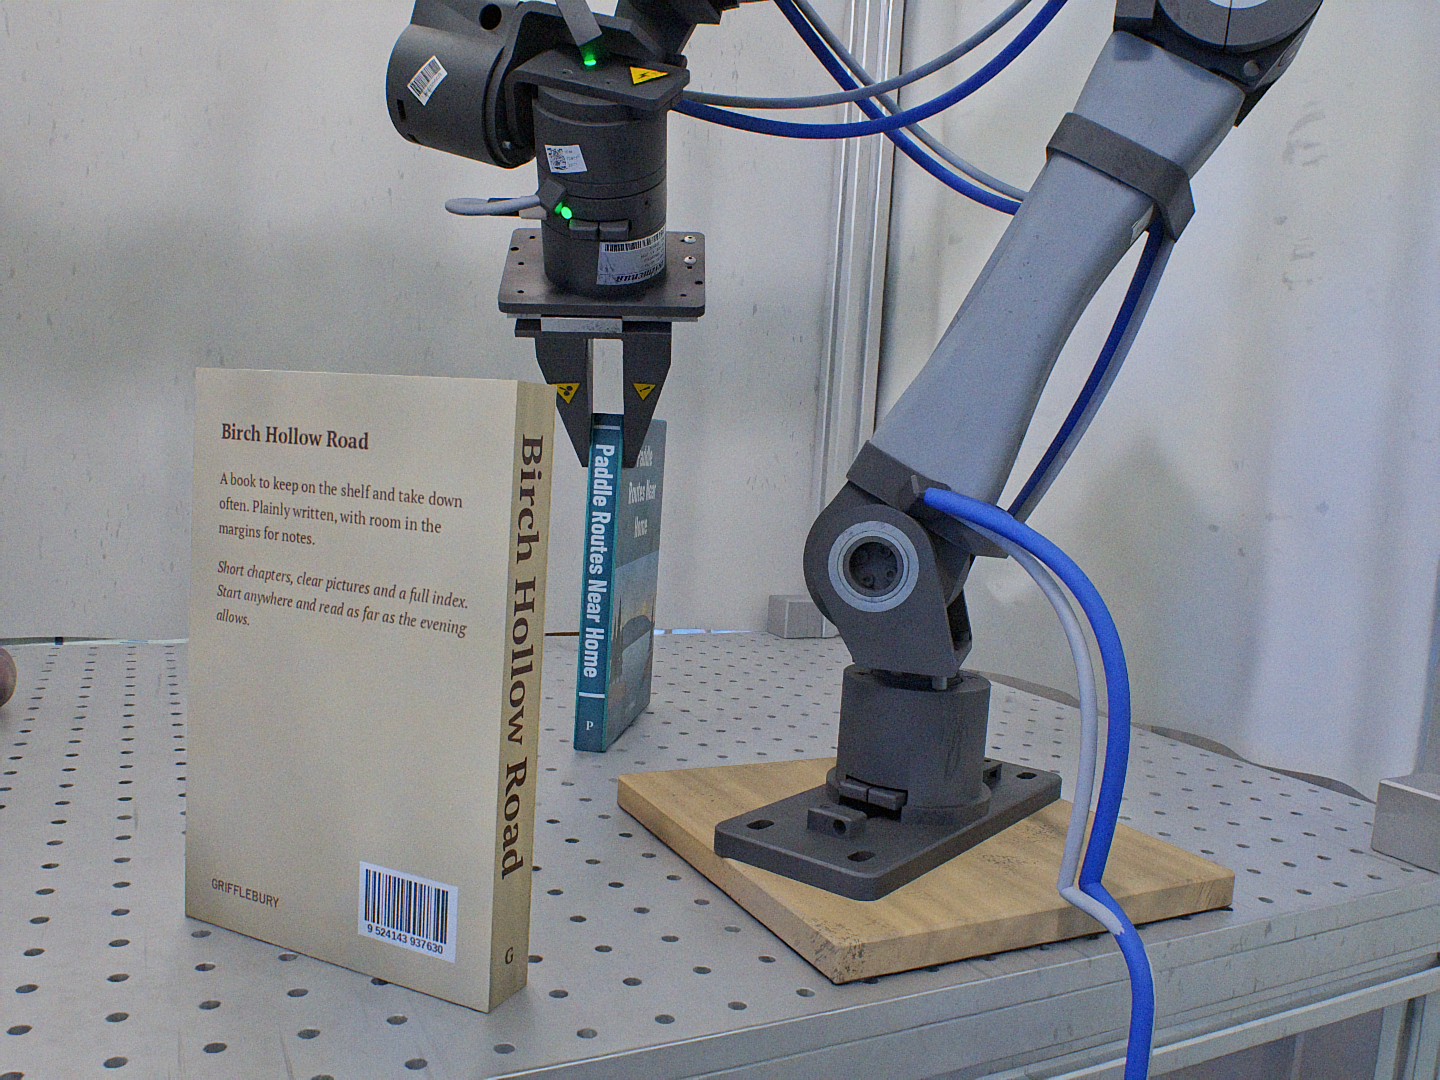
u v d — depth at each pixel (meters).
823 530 0.482
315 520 0.360
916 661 0.459
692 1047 0.337
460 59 0.517
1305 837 0.560
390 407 0.346
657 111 0.498
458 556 0.338
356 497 0.353
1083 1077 0.431
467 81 0.515
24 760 0.550
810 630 1.062
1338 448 0.670
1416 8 0.629
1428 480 0.607
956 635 0.517
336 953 0.366
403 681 0.349
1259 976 0.457
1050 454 0.507
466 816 0.342
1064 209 0.442
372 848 0.358
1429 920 0.511
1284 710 0.689
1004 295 0.451
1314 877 0.504
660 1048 0.332
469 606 0.338
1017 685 1.534
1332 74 0.667
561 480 0.995
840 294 1.051
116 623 0.852
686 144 1.015
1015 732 0.746
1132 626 0.798
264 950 0.373
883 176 1.045
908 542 0.457
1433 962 0.544
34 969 0.347
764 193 1.057
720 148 1.036
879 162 1.043
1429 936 0.512
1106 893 0.395
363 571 0.353
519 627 0.341
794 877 0.426
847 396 1.052
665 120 0.522
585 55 0.509
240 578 0.375
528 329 0.567
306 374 0.359
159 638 0.859
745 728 0.712
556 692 0.777
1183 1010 0.438
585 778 0.587
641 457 0.674
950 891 0.424
